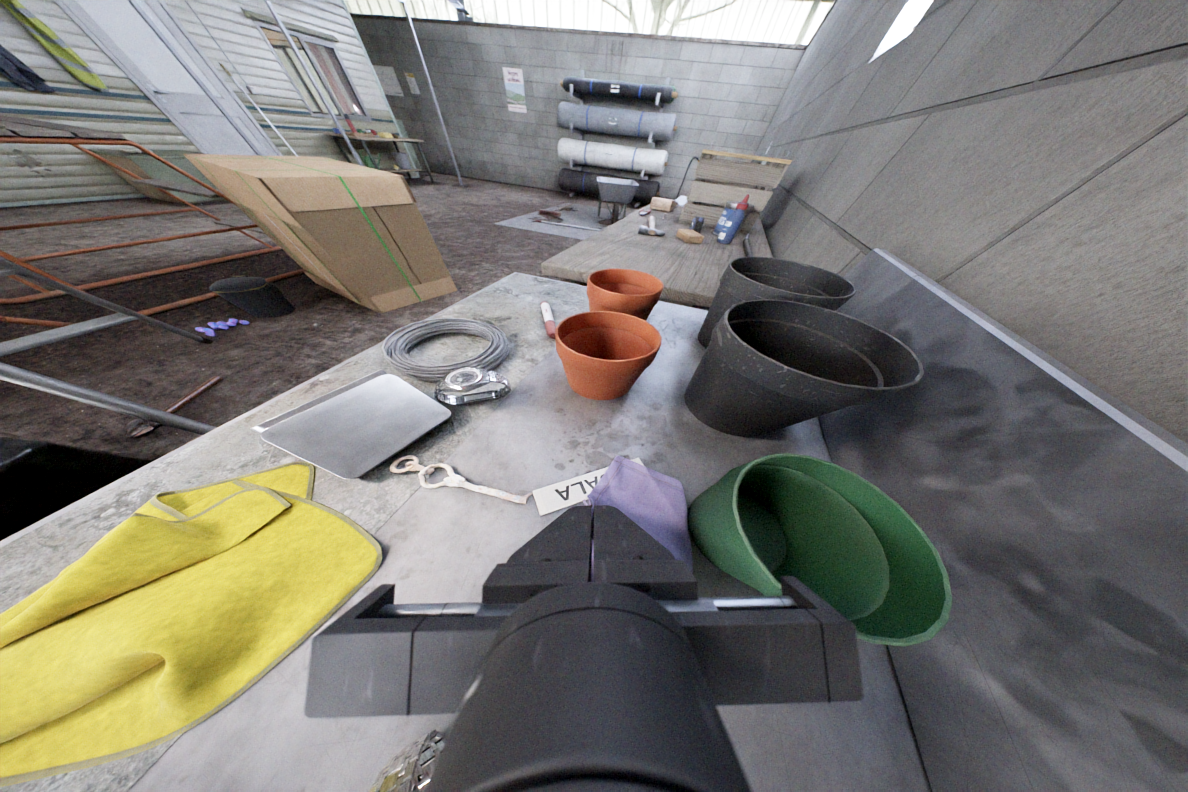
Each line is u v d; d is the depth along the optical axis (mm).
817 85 1564
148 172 2770
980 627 148
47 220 2368
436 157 6233
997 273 239
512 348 391
